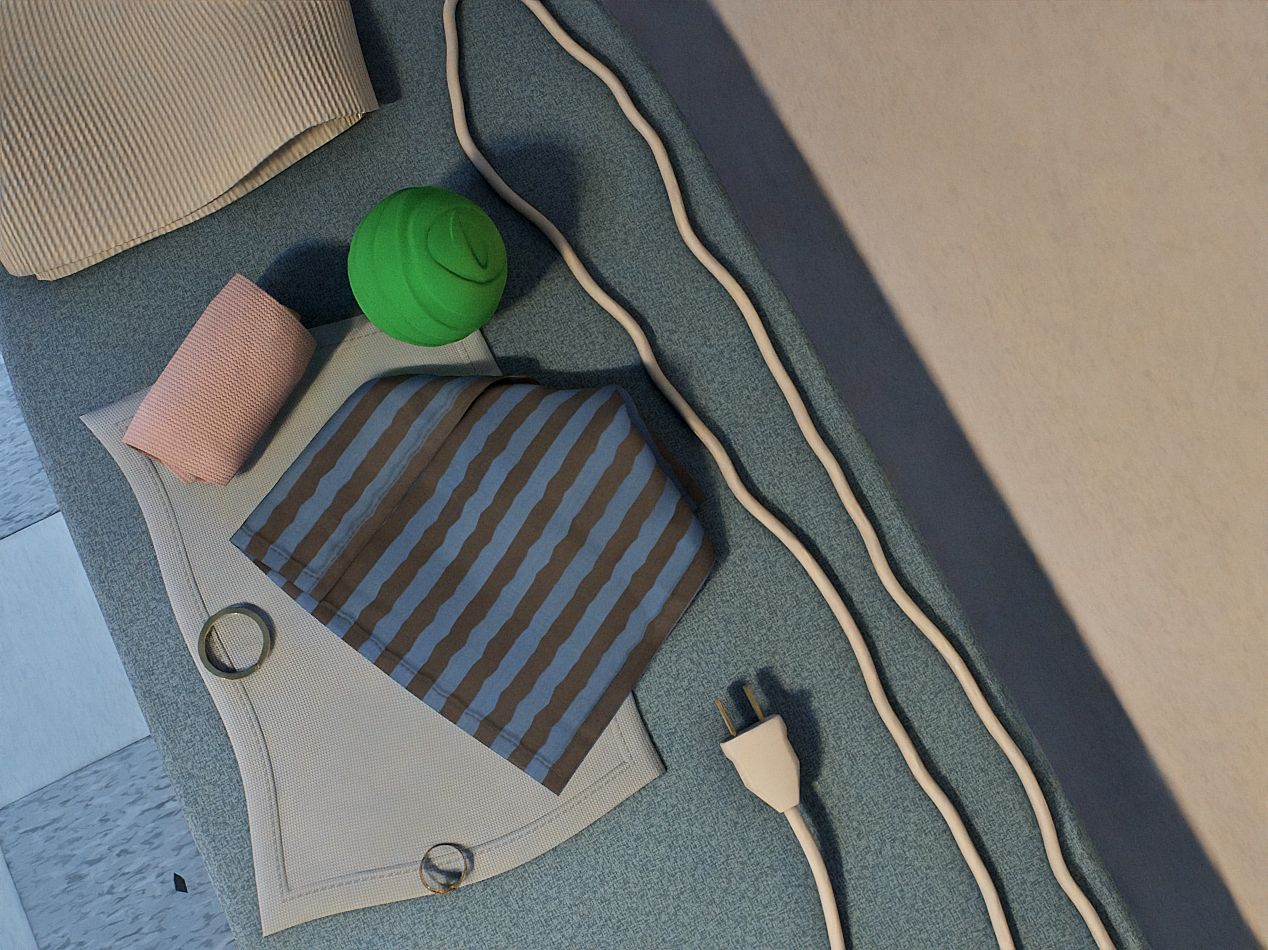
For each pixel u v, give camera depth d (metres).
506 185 0.489
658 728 0.445
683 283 0.485
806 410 0.469
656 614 0.451
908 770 0.442
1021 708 0.635
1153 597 0.432
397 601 0.453
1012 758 0.439
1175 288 0.333
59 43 0.496
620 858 0.435
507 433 0.453
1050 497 0.477
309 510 0.457
